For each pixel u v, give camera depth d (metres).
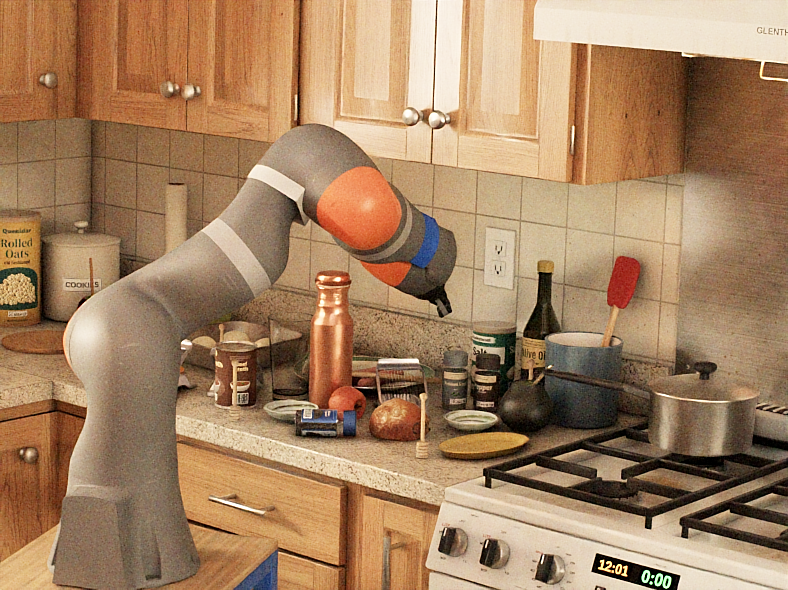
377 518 3.333
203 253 3.090
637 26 3.043
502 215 3.849
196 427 3.554
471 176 3.887
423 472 3.260
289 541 3.477
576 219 3.736
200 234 3.119
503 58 3.402
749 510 3.008
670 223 3.600
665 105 3.494
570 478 3.290
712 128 3.512
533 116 3.383
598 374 3.545
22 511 3.858
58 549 3.048
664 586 2.889
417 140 3.547
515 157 3.410
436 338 3.978
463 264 3.927
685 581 2.872
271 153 3.168
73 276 4.305
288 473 3.461
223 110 3.858
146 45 3.981
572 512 3.049
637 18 3.041
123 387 3.007
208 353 3.914
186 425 3.571
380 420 3.450
